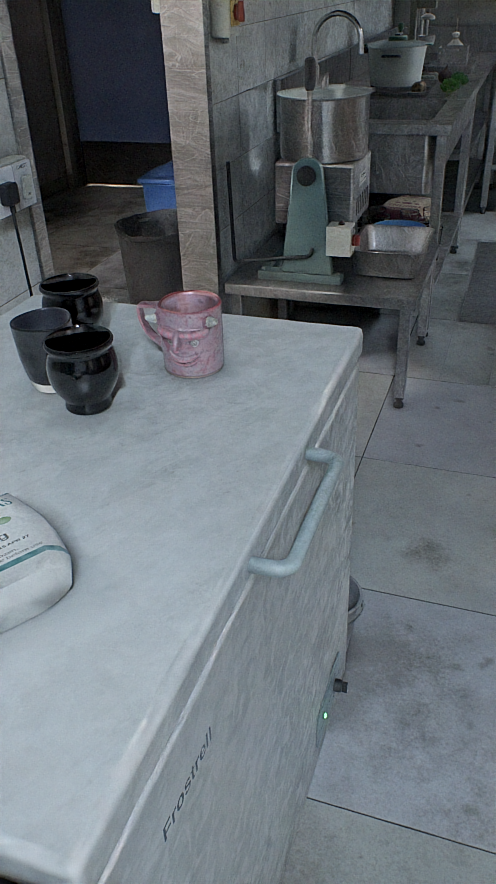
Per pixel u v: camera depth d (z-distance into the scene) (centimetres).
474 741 154.1
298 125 246.8
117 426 97.8
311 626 118.6
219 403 101.9
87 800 53.5
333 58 353.3
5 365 114.7
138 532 79.0
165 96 525.0
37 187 156.3
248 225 284.4
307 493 101.3
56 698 61.2
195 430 96.2
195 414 99.6
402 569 198.6
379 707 162.0
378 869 133.0
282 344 117.1
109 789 54.2
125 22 508.4
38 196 157.0
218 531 78.6
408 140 287.5
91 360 95.0
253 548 78.3
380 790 145.7
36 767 55.9
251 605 82.4
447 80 338.5
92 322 115.4
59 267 417.7
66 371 95.0
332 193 254.4
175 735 65.4
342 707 162.4
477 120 472.8
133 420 98.9
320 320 340.7
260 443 92.9
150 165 554.6
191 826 73.4
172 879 70.1
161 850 65.9
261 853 107.4
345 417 119.9
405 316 251.8
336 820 141.0
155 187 320.8
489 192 516.2
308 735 131.0
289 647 105.2
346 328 121.3
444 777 147.5
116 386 107.3
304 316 345.3
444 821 140.0
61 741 57.7
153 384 107.4
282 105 250.4
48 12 513.5
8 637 67.1
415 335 323.0
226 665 76.6
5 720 59.5
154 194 322.8
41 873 50.5
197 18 219.6
